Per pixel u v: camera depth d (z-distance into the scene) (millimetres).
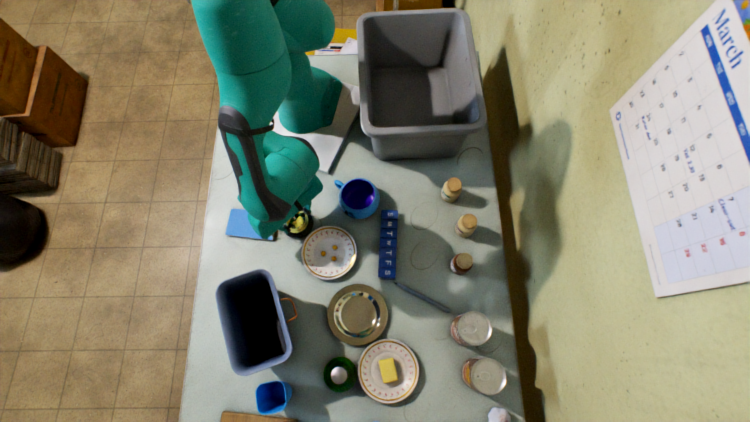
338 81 1174
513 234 1090
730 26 411
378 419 896
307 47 825
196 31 2241
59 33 2255
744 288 404
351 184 1063
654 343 536
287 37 790
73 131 2001
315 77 1063
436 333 956
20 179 1807
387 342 937
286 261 1022
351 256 1010
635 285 574
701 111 448
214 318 977
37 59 1845
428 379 922
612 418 636
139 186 1924
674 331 499
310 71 963
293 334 961
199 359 945
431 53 1160
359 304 981
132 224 1859
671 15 496
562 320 805
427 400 907
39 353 1672
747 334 401
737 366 413
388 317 971
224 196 1086
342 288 983
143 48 2208
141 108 2075
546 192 872
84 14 2299
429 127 917
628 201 587
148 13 2293
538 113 907
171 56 2185
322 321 970
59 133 1907
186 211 1876
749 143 392
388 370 905
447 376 923
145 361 1653
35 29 2268
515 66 1048
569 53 756
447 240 1033
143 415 1585
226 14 475
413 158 1103
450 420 892
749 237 393
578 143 730
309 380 926
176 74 2143
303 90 979
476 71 967
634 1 565
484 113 927
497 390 815
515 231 1074
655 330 534
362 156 1118
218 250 1035
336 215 1061
